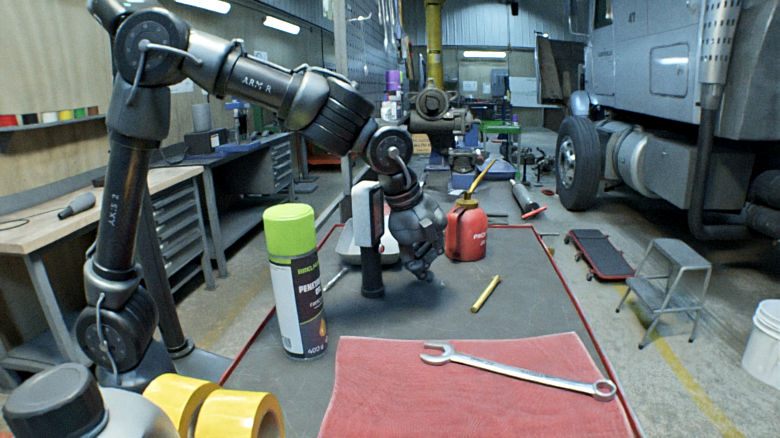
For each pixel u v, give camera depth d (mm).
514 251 887
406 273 809
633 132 3537
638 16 2858
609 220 3946
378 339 593
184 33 449
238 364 535
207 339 2214
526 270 793
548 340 559
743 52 1844
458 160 1678
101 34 2261
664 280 2583
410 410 448
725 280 2439
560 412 415
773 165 2178
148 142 501
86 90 2200
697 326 1966
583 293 2559
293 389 488
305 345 538
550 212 4285
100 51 2277
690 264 1729
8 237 1301
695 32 2101
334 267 847
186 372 749
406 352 559
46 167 1927
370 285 710
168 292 778
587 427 382
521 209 1425
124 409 185
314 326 538
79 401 155
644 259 2138
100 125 2374
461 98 11892
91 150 2306
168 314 779
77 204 1595
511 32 11184
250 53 4690
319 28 7442
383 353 559
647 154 3065
